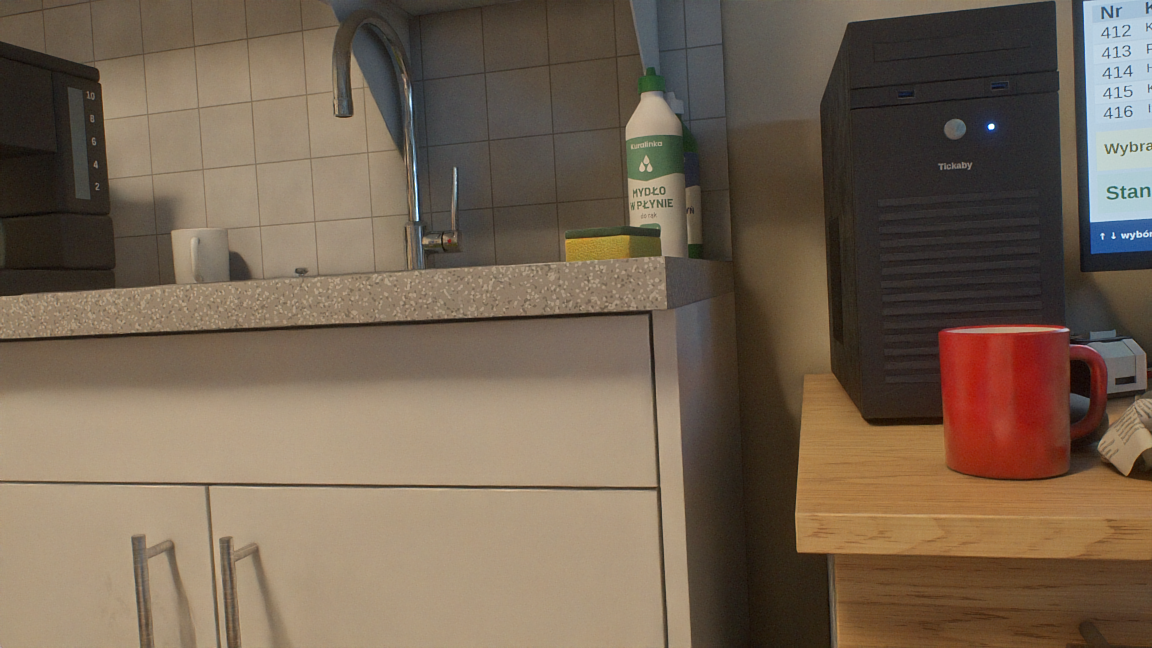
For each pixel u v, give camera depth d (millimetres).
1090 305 1122
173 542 830
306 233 1394
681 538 704
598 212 1270
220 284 754
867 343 781
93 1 1473
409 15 1311
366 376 768
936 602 542
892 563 548
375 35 1225
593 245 796
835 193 965
